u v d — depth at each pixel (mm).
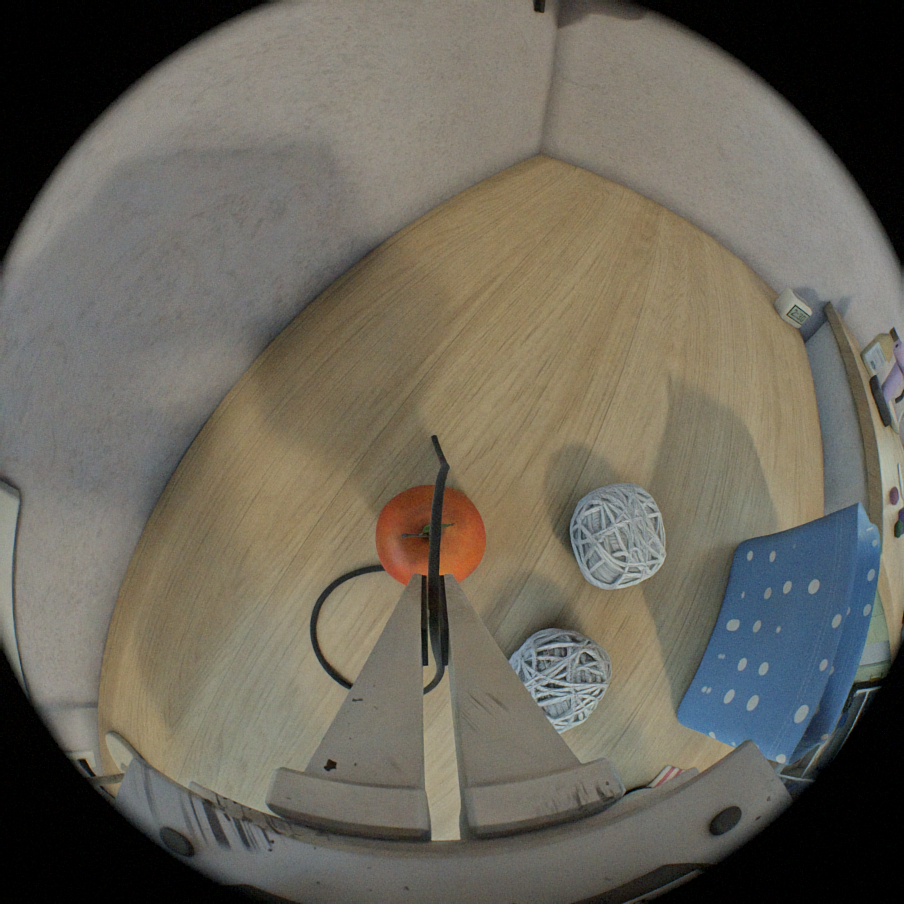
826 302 270
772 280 370
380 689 64
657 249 351
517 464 231
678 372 267
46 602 74
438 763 153
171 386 189
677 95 171
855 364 192
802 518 211
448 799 139
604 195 411
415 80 162
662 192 409
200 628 178
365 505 219
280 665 175
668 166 345
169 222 110
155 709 136
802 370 295
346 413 243
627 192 434
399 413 243
